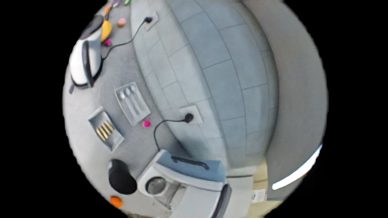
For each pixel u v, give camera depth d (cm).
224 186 10.1
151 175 19.6
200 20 15.6
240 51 16.7
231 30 14.6
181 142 45.7
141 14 16.6
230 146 33.0
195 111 29.8
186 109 30.9
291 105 9.7
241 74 19.5
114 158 12.0
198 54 21.4
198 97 27.8
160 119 39.2
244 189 30.6
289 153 6.9
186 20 16.6
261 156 29.0
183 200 8.1
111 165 7.6
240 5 7.7
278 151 14.2
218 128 30.6
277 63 12.2
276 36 6.6
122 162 13.5
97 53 5.9
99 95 13.1
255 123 23.7
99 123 11.5
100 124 11.8
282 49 7.3
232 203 20.3
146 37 23.5
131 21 19.7
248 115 23.7
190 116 29.3
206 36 18.0
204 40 18.8
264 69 15.8
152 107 36.5
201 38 18.7
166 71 27.9
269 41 10.8
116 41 16.7
